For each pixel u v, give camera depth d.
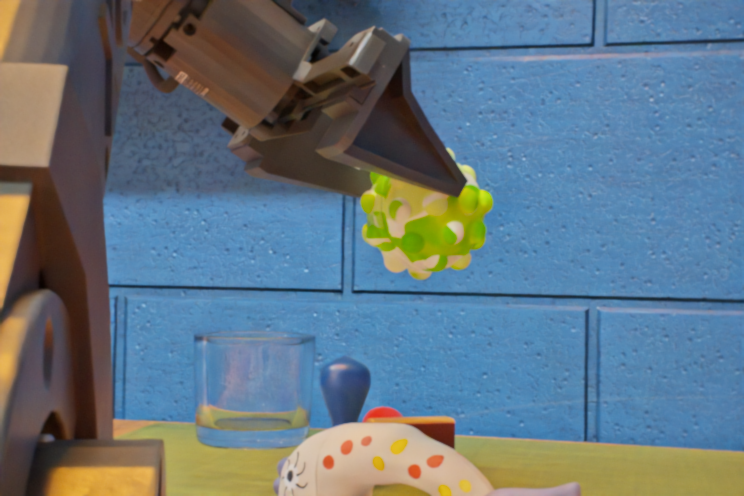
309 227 1.072
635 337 1.013
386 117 0.589
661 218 1.010
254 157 0.659
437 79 1.050
